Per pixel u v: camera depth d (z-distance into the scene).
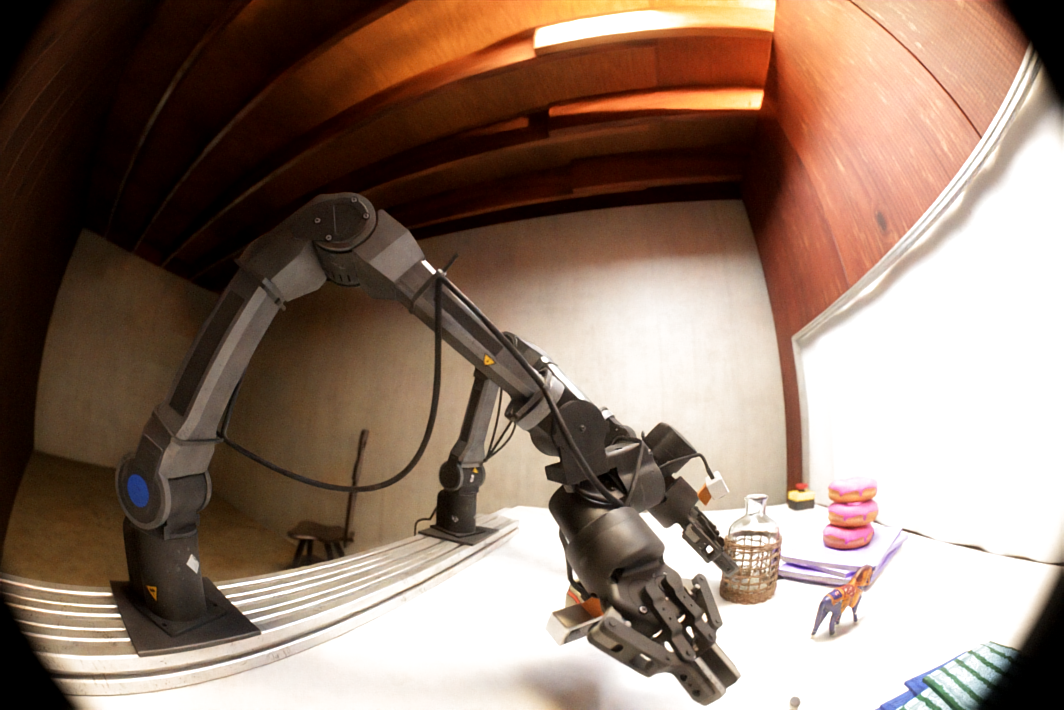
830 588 0.280
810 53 0.525
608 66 1.150
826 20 0.383
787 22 0.548
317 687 0.155
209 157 1.416
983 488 0.160
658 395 1.437
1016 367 0.126
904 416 0.424
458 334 0.281
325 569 0.356
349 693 0.161
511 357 0.289
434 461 1.678
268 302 0.238
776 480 1.150
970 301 0.231
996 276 0.164
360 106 1.270
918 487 0.338
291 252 0.229
